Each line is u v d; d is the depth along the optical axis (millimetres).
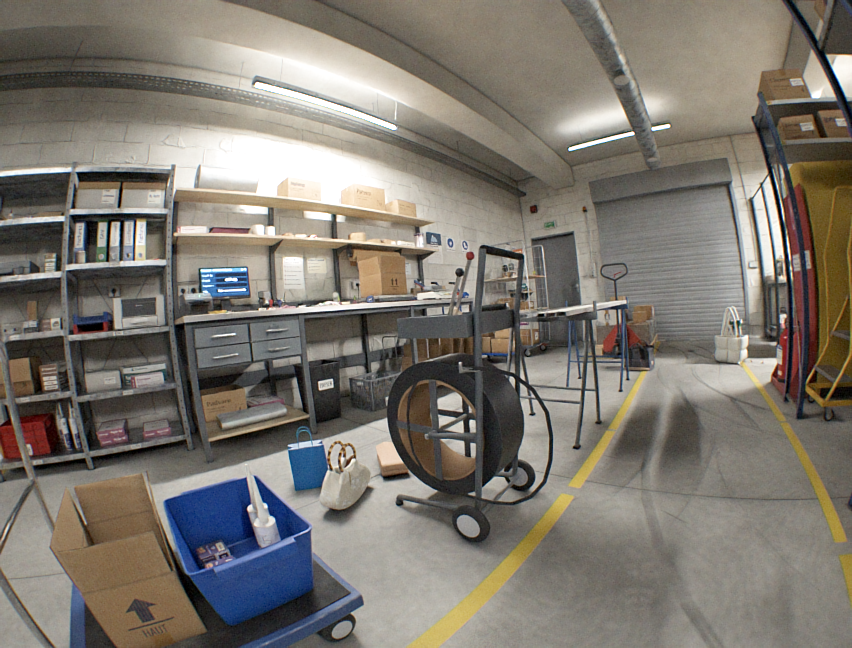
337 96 3174
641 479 1159
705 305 4030
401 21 2119
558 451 1622
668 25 1688
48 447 1182
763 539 527
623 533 862
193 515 707
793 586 295
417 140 4251
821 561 284
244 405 2259
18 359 1093
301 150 3021
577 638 509
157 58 1806
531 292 5918
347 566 905
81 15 769
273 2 1510
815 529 402
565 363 3961
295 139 2967
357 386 2870
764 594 345
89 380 1490
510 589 742
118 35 1327
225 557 651
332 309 2365
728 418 1442
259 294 2587
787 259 1280
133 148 1868
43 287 1419
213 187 2174
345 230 3407
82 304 1665
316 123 3133
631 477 1198
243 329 1919
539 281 6360
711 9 1262
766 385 1709
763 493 723
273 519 615
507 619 629
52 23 655
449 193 4691
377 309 2724
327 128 3233
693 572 568
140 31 1415
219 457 1793
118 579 330
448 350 3412
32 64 943
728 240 3651
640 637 441
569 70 2734
